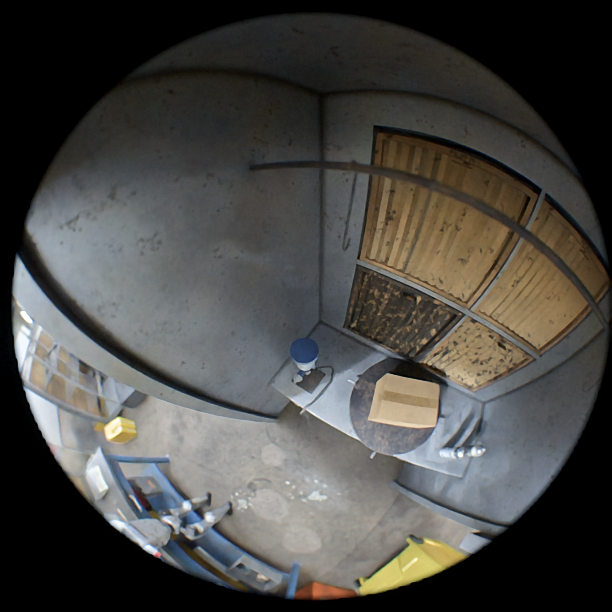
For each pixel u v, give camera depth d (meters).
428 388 0.644
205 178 0.224
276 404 1.228
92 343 0.124
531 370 0.343
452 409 0.705
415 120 0.214
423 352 0.792
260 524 0.644
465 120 0.133
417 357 0.846
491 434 0.441
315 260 0.749
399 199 0.437
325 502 0.853
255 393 0.814
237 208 0.323
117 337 0.187
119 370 0.177
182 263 0.275
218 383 0.520
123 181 0.106
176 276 0.274
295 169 0.391
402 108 0.203
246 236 0.386
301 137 0.331
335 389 0.876
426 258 0.513
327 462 1.139
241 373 0.626
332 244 0.693
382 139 0.310
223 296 0.409
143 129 0.076
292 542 0.510
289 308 0.743
